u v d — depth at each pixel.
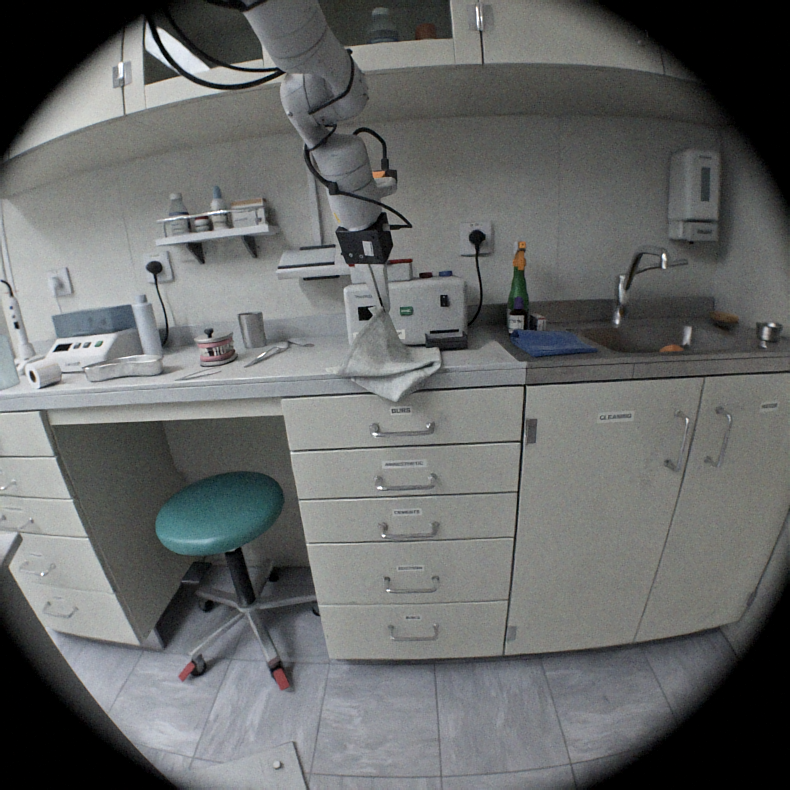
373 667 1.050
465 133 0.954
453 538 0.823
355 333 0.893
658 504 0.775
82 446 0.891
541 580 0.855
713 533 0.798
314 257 1.010
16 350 1.200
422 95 0.791
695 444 0.725
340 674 1.034
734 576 0.843
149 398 0.743
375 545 0.838
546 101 0.834
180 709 0.929
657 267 0.947
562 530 0.805
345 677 1.024
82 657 1.059
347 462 0.771
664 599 0.869
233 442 1.244
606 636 0.916
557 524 0.800
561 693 0.920
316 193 1.011
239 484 1.083
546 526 0.803
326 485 0.792
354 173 0.503
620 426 0.719
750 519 0.783
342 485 0.790
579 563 0.835
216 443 1.249
